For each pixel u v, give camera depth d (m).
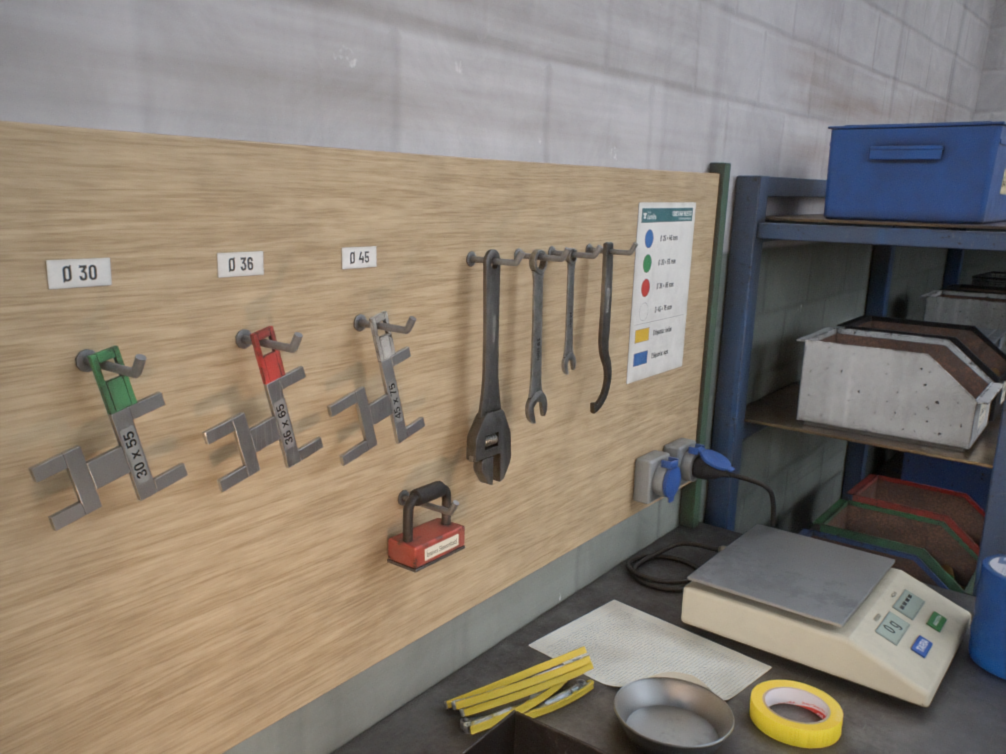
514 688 1.127
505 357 1.172
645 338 1.489
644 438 1.552
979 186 1.575
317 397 0.914
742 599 1.314
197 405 0.800
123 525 0.761
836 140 1.698
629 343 1.446
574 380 1.326
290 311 0.867
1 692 0.703
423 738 1.086
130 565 0.773
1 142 0.637
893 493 2.468
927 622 1.313
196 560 0.827
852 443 2.745
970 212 1.590
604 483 1.458
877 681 1.196
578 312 1.304
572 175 1.230
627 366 1.456
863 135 1.668
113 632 0.771
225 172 0.784
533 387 1.165
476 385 1.130
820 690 1.177
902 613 1.317
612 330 1.396
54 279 0.679
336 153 0.882
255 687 0.912
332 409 0.885
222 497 0.838
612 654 1.291
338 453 0.951
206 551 0.834
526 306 1.192
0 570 0.685
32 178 0.657
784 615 1.270
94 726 0.772
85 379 0.713
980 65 3.352
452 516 1.135
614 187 1.328
